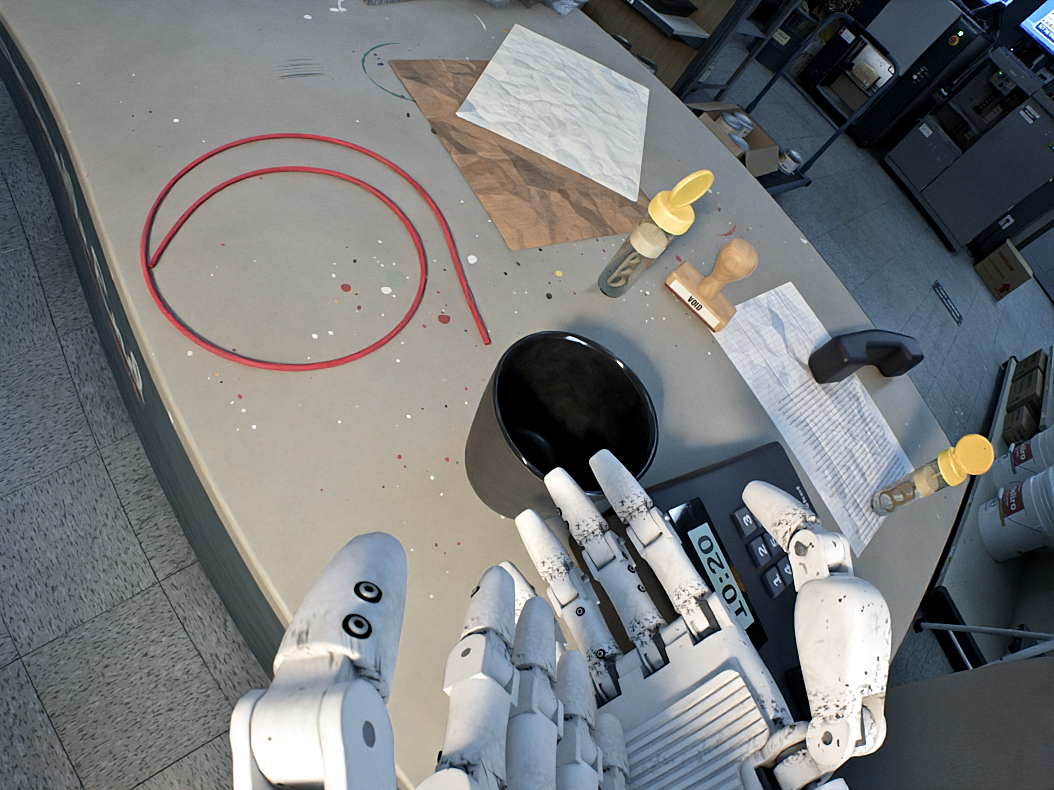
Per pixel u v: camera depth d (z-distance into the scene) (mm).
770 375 508
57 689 840
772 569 339
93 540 983
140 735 869
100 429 1078
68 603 911
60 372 1082
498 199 467
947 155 3441
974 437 395
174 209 348
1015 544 1895
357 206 409
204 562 906
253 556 283
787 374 520
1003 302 3990
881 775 315
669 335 476
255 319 340
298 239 377
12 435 983
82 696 853
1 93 1298
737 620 198
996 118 3326
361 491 322
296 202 390
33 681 829
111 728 852
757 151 2161
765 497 178
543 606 184
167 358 306
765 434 472
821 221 2800
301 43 474
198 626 1009
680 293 494
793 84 2410
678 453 424
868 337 530
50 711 821
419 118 481
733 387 480
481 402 301
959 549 1905
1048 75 3080
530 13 668
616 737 172
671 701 178
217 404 308
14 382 1025
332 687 58
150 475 1090
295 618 70
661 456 417
